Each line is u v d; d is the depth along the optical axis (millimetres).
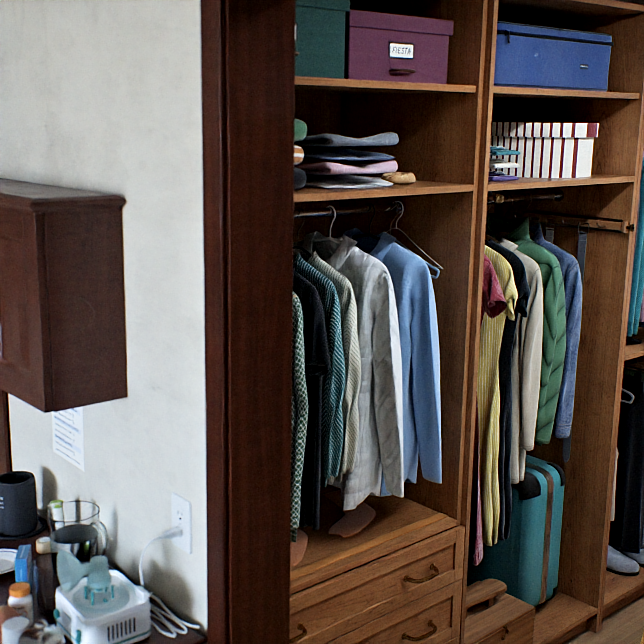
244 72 1623
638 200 3118
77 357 1926
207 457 1786
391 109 2771
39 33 2112
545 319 3001
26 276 1880
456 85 2472
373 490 2604
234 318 1700
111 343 1973
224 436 1740
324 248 2684
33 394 1931
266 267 1730
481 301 2655
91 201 1867
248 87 1634
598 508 3352
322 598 2425
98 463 2173
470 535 2948
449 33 2515
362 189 2342
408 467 2682
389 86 2310
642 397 3587
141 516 2048
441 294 2716
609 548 3728
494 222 3181
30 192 1936
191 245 1758
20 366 1983
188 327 1804
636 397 3605
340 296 2427
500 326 2874
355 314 2414
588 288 3264
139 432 2006
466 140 2573
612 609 3573
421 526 2730
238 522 1792
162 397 1913
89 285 1915
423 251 2747
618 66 3072
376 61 2378
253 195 1681
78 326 1915
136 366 1978
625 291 3165
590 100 3164
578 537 3435
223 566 1796
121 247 1949
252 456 1787
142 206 1874
